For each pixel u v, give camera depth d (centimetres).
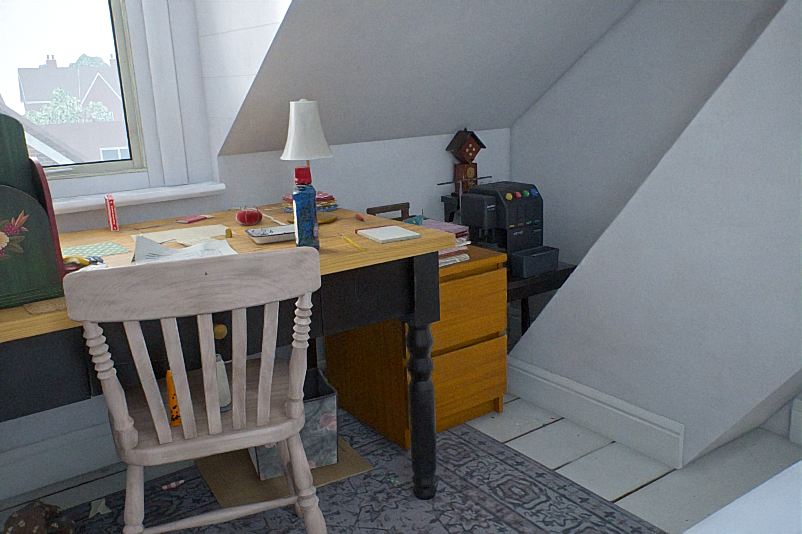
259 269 127.0
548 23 225.9
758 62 169.1
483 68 236.8
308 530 147.3
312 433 207.7
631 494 194.3
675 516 184.3
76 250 175.7
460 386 225.7
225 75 208.0
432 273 179.2
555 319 235.8
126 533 136.4
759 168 173.1
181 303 123.1
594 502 190.3
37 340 131.6
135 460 133.8
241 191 230.7
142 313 122.4
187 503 197.7
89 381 138.6
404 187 267.3
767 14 203.9
